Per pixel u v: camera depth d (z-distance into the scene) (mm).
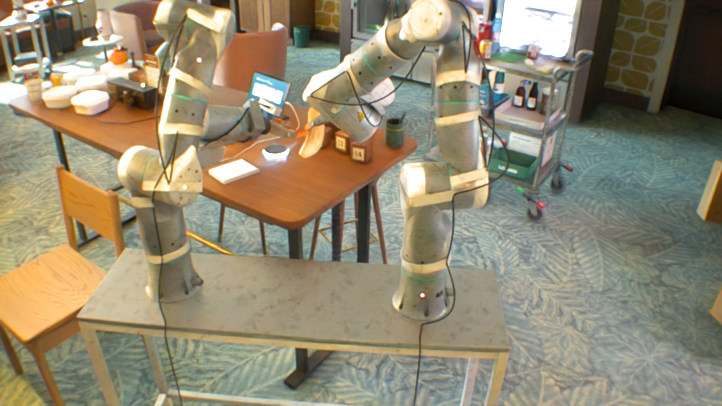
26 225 3270
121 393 2197
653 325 2630
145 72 2775
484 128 3800
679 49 5175
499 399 2238
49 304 1980
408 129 4702
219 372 2329
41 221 3315
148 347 1923
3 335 2126
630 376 2341
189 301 1524
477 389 2285
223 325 1446
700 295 2834
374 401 2223
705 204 3517
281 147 2134
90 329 1475
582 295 2833
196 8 1305
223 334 1436
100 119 2403
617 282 2932
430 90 5619
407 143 2227
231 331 1429
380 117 1571
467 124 1297
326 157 2096
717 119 5272
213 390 2241
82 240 3112
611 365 2401
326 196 1838
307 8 7054
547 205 3643
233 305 1517
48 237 3165
